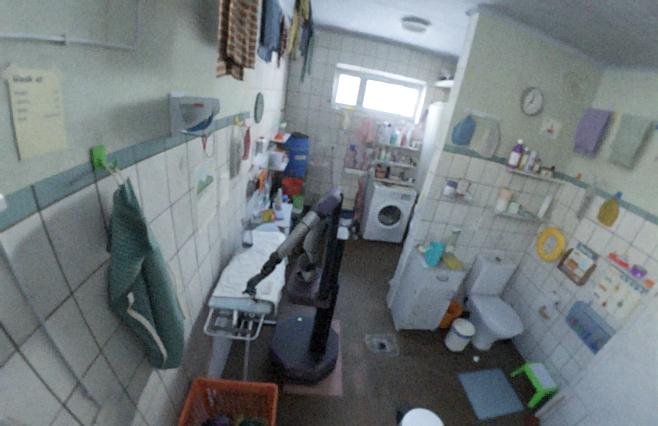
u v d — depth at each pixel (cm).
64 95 37.6
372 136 348.7
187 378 110.5
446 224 223.2
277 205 250.1
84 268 48.7
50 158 37.2
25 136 31.2
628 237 145.9
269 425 135.4
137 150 64.1
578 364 166.1
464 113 180.7
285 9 224.4
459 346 217.4
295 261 311.1
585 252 177.4
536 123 185.9
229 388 116.5
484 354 224.1
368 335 228.9
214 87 108.6
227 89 124.8
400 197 354.2
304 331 191.6
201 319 127.3
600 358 131.2
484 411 171.6
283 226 219.7
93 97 45.0
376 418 161.6
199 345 125.7
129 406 64.1
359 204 385.2
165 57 67.8
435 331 244.3
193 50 83.1
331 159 375.0
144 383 73.5
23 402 30.4
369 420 159.8
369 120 347.1
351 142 365.0
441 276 207.6
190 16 75.2
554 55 162.0
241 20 78.0
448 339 224.9
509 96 175.9
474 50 160.8
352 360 202.6
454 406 174.8
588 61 162.8
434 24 204.7
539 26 145.0
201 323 127.5
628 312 136.8
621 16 93.2
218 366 162.0
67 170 41.7
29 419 30.9
